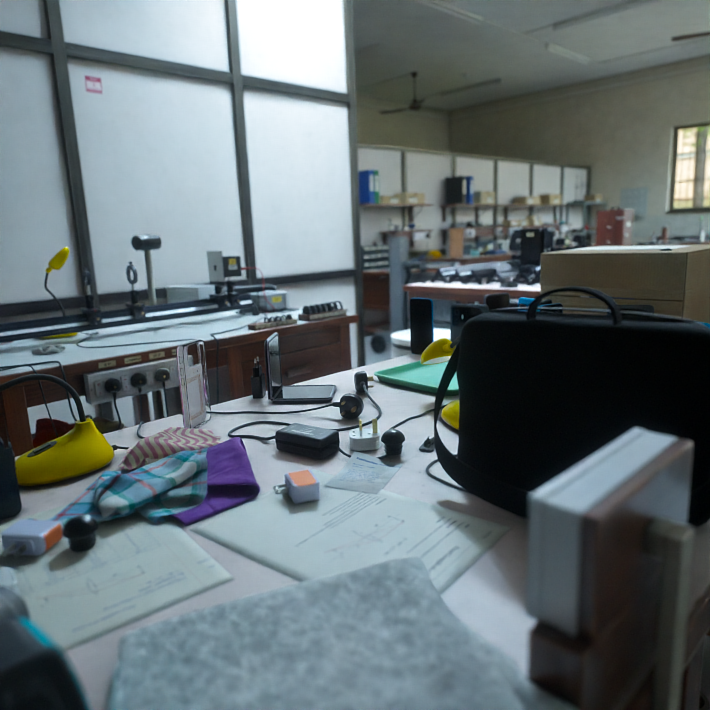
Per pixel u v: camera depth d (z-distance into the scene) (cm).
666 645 40.7
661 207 961.0
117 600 54.6
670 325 60.0
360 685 38.9
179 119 332.3
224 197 358.2
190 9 329.0
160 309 220.8
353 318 237.3
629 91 965.3
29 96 279.2
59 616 52.6
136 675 42.4
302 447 88.0
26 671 32.7
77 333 212.2
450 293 336.6
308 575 57.3
